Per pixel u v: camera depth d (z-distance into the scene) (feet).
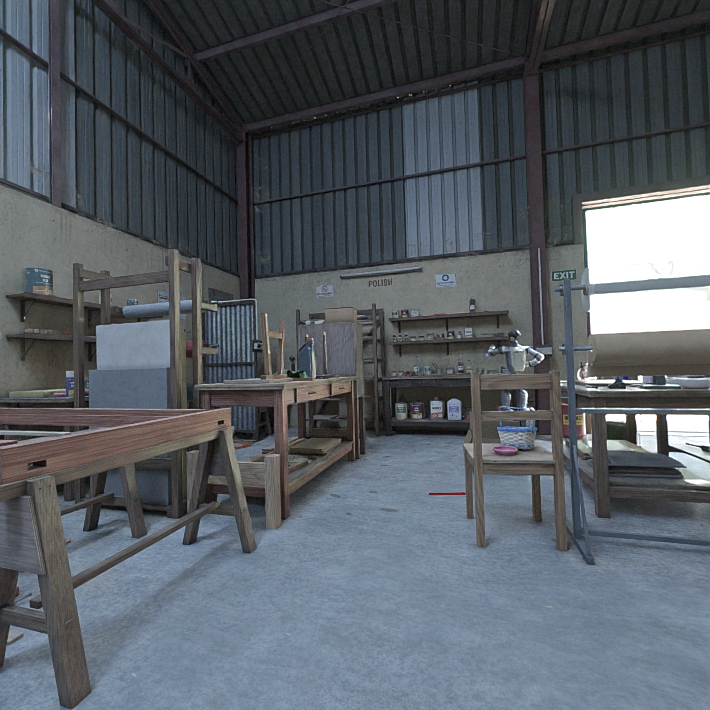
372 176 19.141
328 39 16.183
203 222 18.024
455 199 18.003
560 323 16.220
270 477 7.202
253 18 15.584
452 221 17.939
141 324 8.530
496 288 17.003
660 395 6.955
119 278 8.393
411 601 4.840
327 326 12.937
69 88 12.001
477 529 6.245
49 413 7.655
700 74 15.172
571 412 6.293
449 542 6.433
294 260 20.348
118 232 13.156
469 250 17.709
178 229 16.492
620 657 3.832
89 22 12.728
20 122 10.620
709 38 15.104
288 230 20.483
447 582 5.244
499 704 3.338
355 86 18.309
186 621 4.568
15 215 10.133
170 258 7.949
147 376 8.239
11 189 10.061
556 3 14.581
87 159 12.498
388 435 16.577
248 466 7.412
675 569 5.416
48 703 3.472
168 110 16.074
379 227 18.987
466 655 3.913
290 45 16.493
